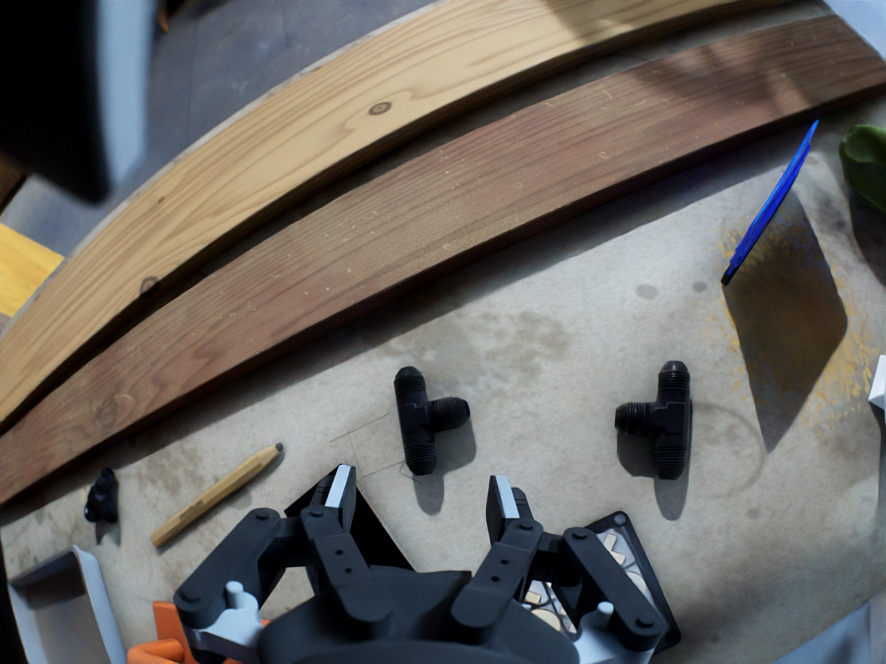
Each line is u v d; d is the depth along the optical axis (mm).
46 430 406
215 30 2275
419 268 313
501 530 173
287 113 405
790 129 282
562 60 340
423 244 318
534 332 299
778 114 269
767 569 216
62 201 2312
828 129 272
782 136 283
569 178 301
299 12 2011
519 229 304
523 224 301
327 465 314
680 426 239
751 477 236
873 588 185
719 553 229
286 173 379
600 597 130
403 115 359
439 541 279
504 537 158
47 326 456
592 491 262
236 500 328
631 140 296
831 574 200
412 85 367
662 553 240
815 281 251
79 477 393
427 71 368
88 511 352
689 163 291
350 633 106
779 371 246
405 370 297
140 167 2024
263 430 337
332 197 379
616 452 265
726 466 242
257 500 322
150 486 357
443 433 298
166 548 336
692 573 230
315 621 110
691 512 241
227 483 325
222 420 351
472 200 317
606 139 302
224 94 1958
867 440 215
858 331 234
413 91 365
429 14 394
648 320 280
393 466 301
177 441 360
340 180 382
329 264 336
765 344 253
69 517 385
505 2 372
